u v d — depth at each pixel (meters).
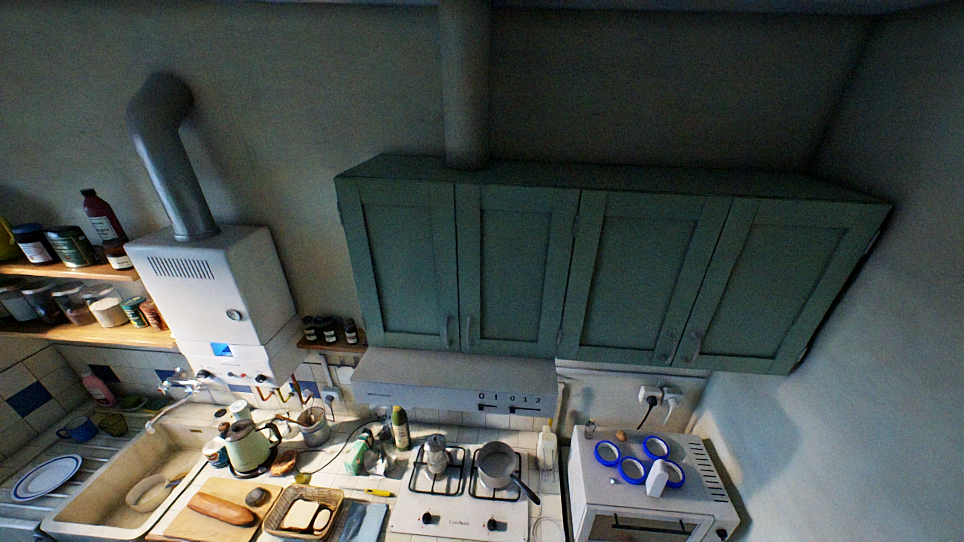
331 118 1.062
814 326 0.935
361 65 0.984
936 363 0.691
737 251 0.845
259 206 1.228
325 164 1.135
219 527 1.308
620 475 1.275
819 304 0.901
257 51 0.986
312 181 1.167
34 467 1.507
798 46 0.889
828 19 0.858
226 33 0.969
